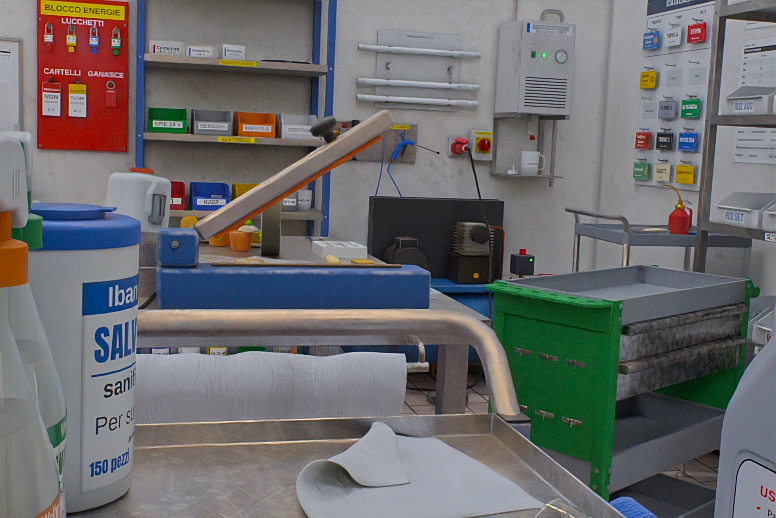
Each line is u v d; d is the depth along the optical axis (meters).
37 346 0.527
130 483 0.699
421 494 0.715
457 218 4.492
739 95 3.179
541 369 2.360
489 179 4.661
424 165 4.570
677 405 2.853
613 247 4.657
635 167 4.390
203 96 4.275
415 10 4.464
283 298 1.457
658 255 4.258
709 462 3.540
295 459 0.783
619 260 4.598
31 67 4.084
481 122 4.614
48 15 4.056
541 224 4.759
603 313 2.213
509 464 0.794
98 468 0.659
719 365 2.625
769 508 0.294
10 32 4.047
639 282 2.925
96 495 0.661
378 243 4.412
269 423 0.819
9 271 0.402
